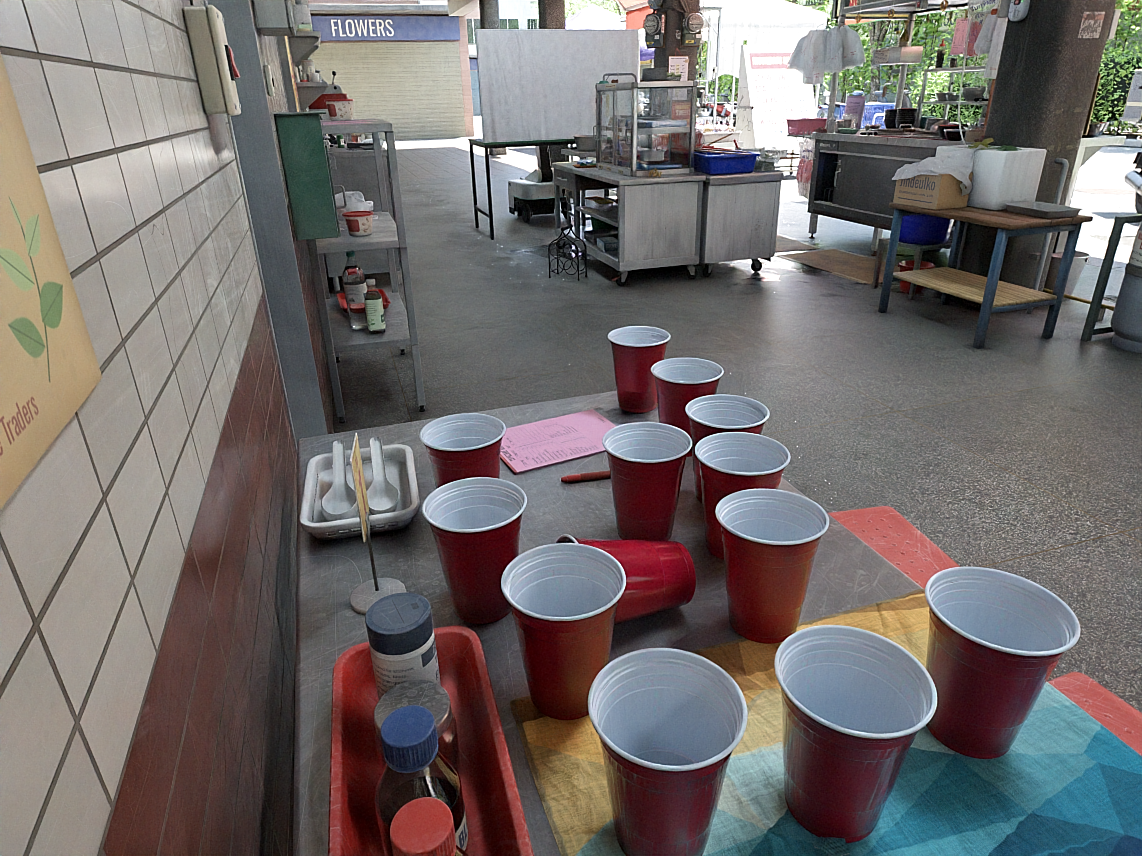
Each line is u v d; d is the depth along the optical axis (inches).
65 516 12.23
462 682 23.93
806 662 19.71
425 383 128.83
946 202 143.45
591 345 146.00
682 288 186.36
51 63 14.86
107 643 13.16
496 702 23.54
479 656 23.25
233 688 22.14
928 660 21.33
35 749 10.12
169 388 20.10
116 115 19.03
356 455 26.20
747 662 24.86
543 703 22.54
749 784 20.47
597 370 132.74
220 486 24.71
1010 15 143.53
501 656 25.48
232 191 39.10
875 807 18.04
